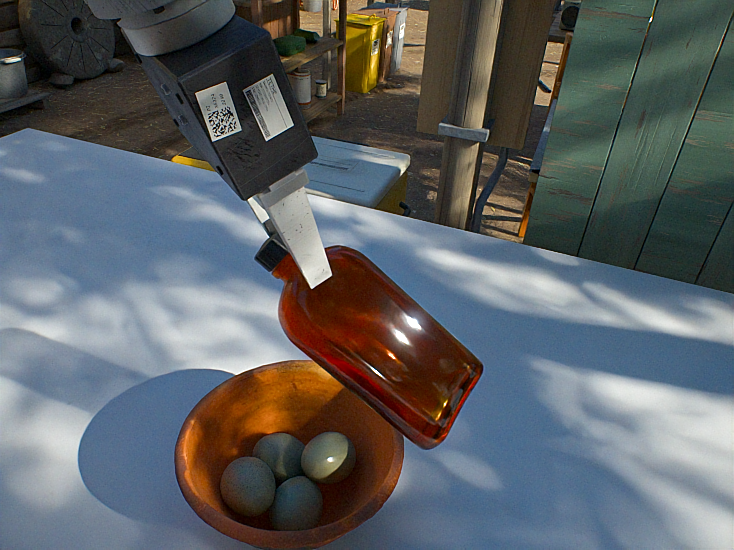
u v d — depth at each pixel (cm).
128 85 430.4
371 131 376.8
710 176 110.3
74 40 415.4
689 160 110.1
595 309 103.5
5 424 75.4
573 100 111.7
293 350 90.3
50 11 395.3
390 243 118.9
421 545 64.5
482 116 121.7
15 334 89.9
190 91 27.6
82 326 92.3
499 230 275.0
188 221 122.1
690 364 92.5
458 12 119.7
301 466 64.4
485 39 112.2
